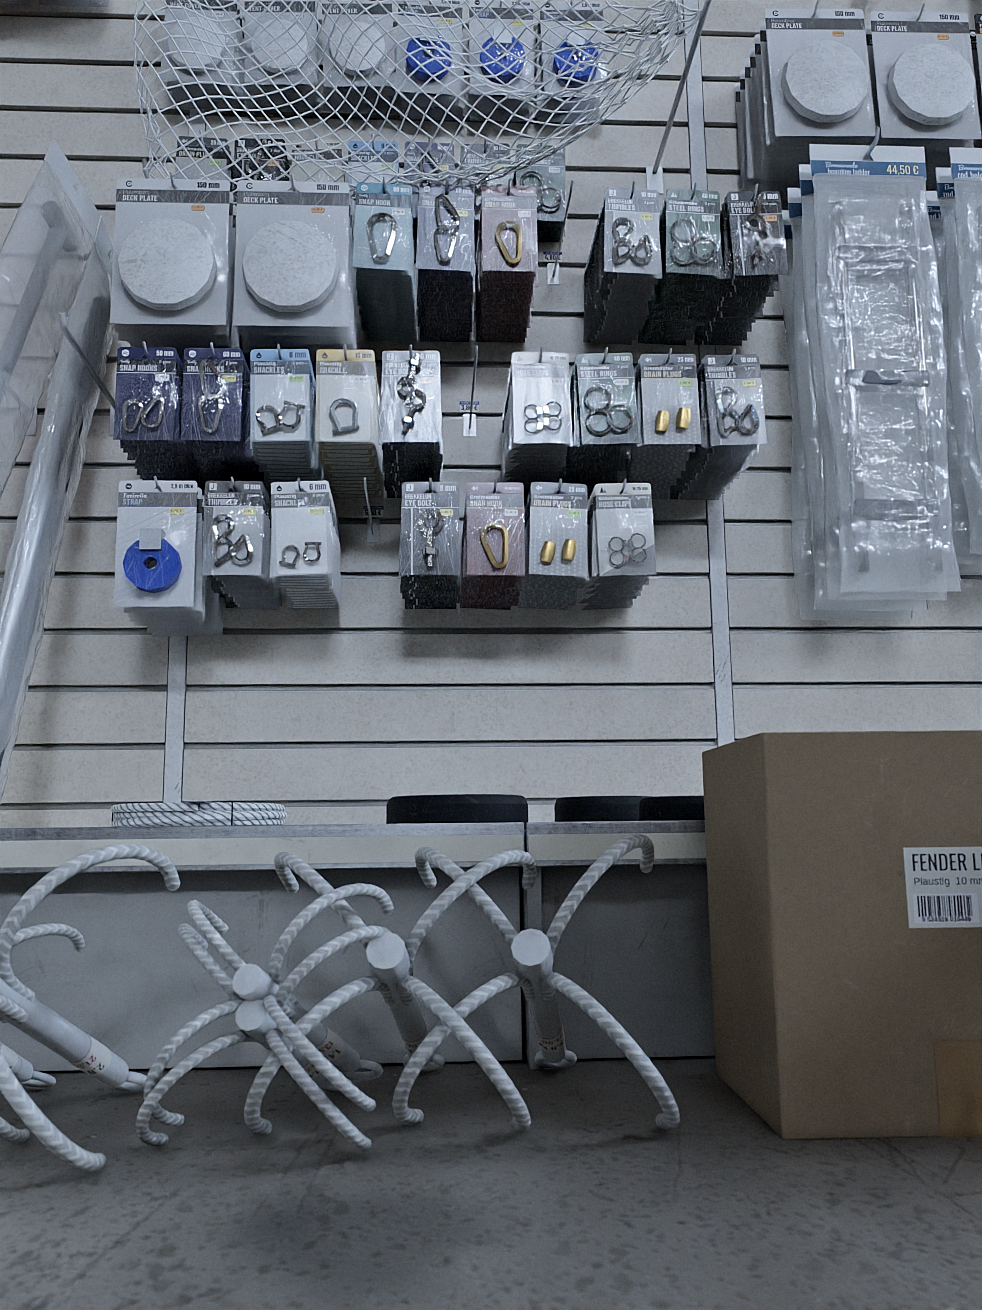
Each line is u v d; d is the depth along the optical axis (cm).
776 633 192.4
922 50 187.5
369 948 107.3
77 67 203.5
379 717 186.0
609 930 143.9
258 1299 70.6
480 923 143.2
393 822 145.7
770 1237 80.2
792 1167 96.5
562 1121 112.5
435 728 186.2
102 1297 71.1
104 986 139.4
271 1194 90.9
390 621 188.9
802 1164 97.3
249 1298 70.7
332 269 168.9
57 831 136.5
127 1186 93.4
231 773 183.1
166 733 183.5
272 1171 97.1
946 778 111.1
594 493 172.0
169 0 197.3
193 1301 70.4
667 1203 87.7
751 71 199.4
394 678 187.3
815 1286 71.6
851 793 110.7
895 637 193.3
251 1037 103.7
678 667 190.3
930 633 193.8
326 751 184.6
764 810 110.5
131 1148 104.7
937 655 193.2
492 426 195.9
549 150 172.0
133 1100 123.5
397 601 189.6
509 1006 141.6
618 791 186.1
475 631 190.7
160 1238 81.4
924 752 111.5
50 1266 76.3
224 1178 95.3
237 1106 120.2
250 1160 100.4
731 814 124.3
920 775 111.1
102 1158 96.6
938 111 185.9
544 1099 121.7
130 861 136.2
